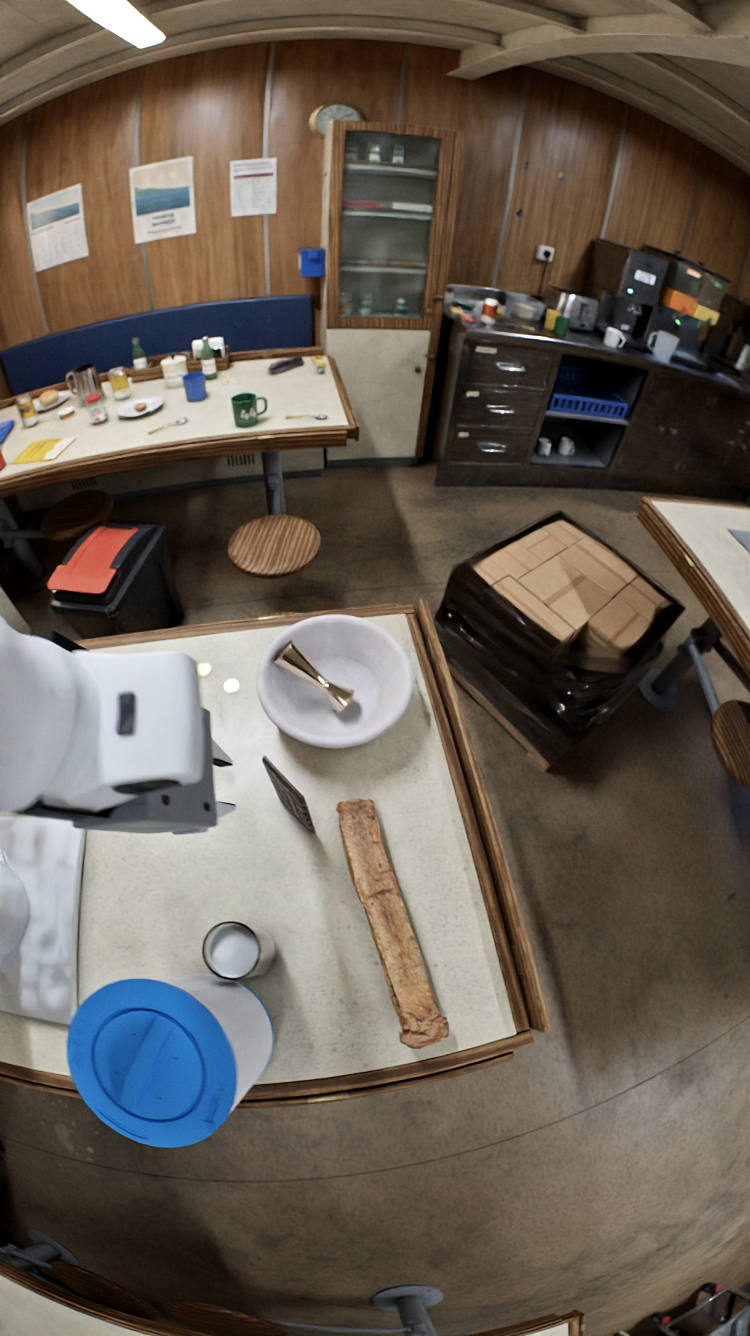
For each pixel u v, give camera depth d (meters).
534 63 0.732
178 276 1.657
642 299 1.731
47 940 0.466
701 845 1.342
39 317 1.571
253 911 0.545
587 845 1.346
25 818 0.560
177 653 0.214
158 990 0.297
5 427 1.340
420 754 0.697
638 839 1.358
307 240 1.653
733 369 2.084
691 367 1.930
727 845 1.339
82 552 1.268
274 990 0.489
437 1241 0.599
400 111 1.118
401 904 0.529
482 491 2.445
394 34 0.603
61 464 1.151
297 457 2.276
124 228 1.367
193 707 0.208
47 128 0.650
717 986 1.049
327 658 0.758
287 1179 0.730
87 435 1.257
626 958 1.131
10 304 1.442
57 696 0.172
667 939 1.158
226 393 1.434
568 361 2.367
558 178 1.428
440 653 0.767
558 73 0.785
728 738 1.087
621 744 1.570
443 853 0.609
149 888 0.546
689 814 1.411
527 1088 0.915
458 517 2.278
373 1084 0.427
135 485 2.178
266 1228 0.606
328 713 0.718
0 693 0.139
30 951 0.452
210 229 1.503
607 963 1.125
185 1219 0.577
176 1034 0.278
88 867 0.550
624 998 1.058
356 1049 0.452
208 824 0.296
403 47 0.737
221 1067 0.267
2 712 0.140
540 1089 0.911
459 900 0.571
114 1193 0.580
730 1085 0.824
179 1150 0.740
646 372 1.919
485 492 2.441
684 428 2.211
